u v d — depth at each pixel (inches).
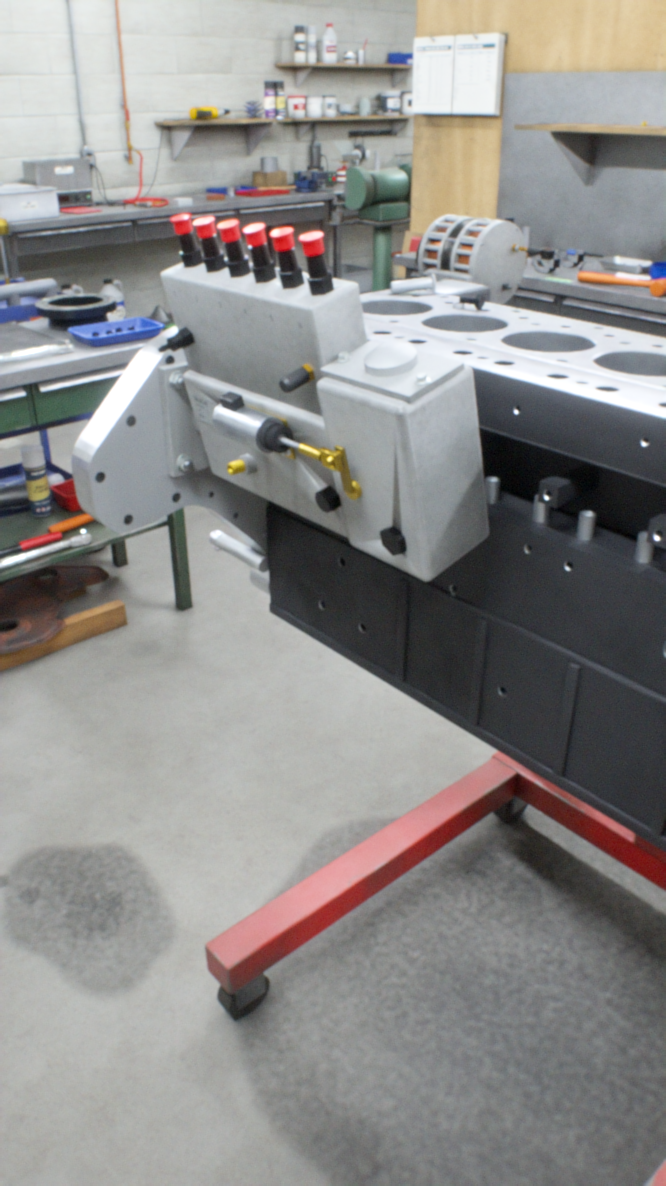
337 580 46.92
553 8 126.93
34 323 104.44
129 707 95.22
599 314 112.73
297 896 63.75
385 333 41.32
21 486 120.14
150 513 44.99
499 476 40.23
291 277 33.16
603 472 36.02
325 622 48.98
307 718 93.38
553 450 34.13
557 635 36.96
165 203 198.02
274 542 50.24
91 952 67.82
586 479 35.67
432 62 143.07
